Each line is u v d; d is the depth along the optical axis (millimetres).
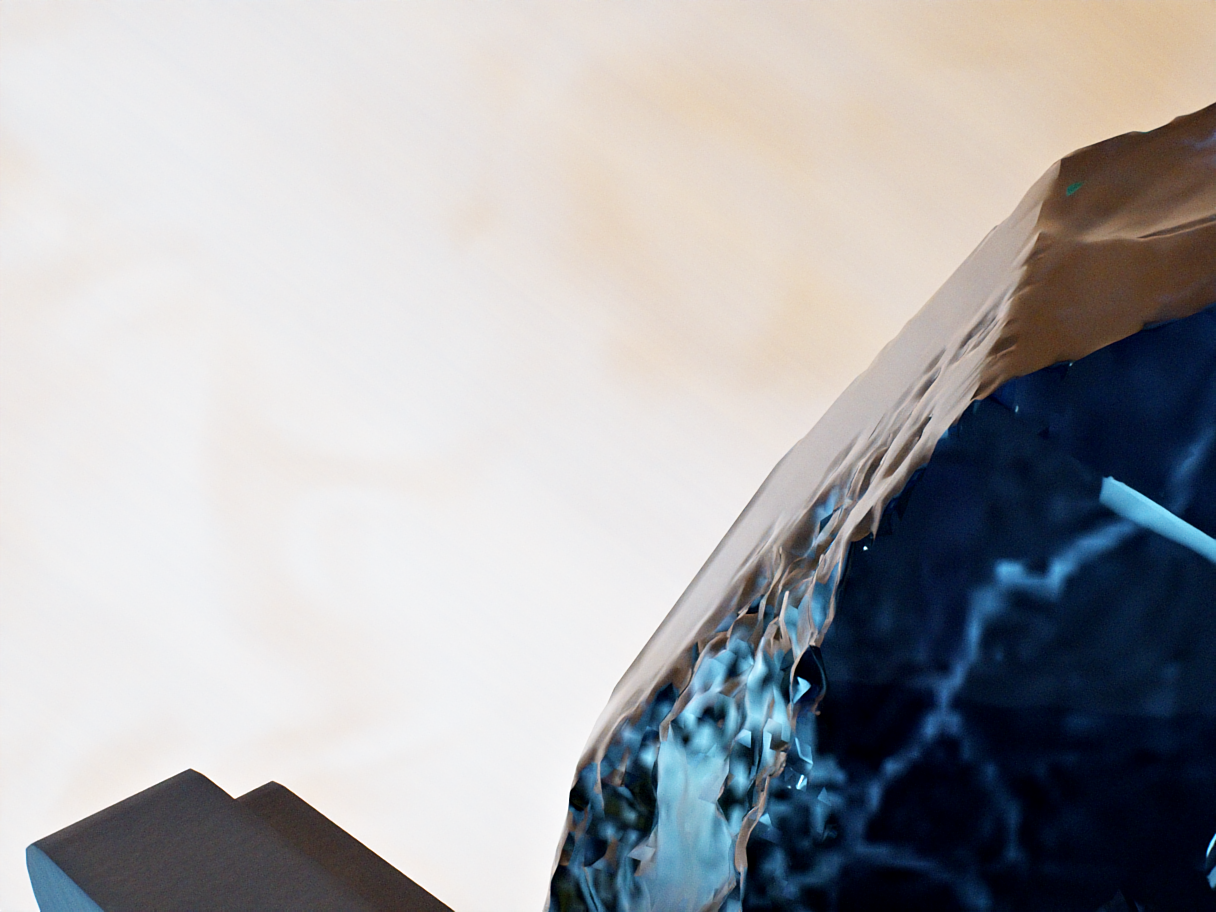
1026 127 352
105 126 350
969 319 83
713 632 88
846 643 76
